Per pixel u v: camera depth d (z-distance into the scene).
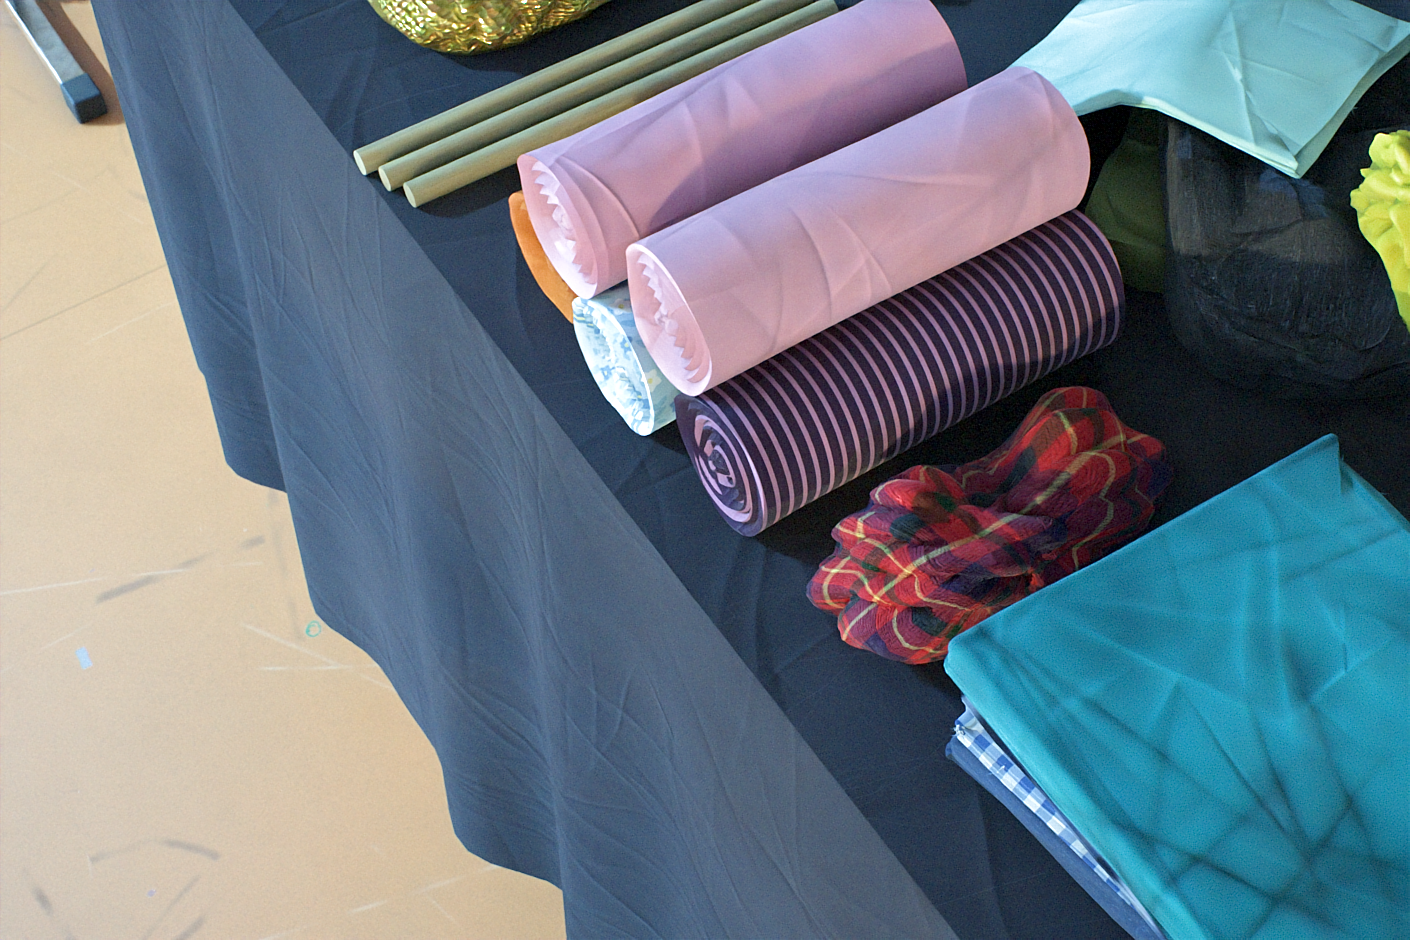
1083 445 1.112
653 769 1.316
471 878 1.894
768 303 1.086
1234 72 1.218
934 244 1.124
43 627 2.077
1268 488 1.059
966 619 1.081
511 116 1.341
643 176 1.129
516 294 1.270
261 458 2.007
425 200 1.312
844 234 1.099
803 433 1.110
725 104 1.149
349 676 2.027
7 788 1.970
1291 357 1.175
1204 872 0.933
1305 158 1.186
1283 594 1.018
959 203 1.122
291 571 2.104
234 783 1.963
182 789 1.961
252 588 2.094
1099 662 1.002
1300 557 1.031
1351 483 1.062
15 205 2.431
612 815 1.412
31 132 2.503
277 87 1.415
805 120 1.158
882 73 1.172
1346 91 1.209
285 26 1.426
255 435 1.982
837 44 1.173
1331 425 1.184
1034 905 1.018
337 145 1.359
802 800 1.098
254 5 1.440
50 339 2.304
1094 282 1.166
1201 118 1.198
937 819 1.048
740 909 1.251
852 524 1.098
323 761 1.972
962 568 1.073
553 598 1.291
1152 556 1.038
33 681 2.040
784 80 1.159
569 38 1.406
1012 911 1.017
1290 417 1.189
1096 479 1.103
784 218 1.095
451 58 1.399
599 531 1.203
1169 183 1.207
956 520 1.095
